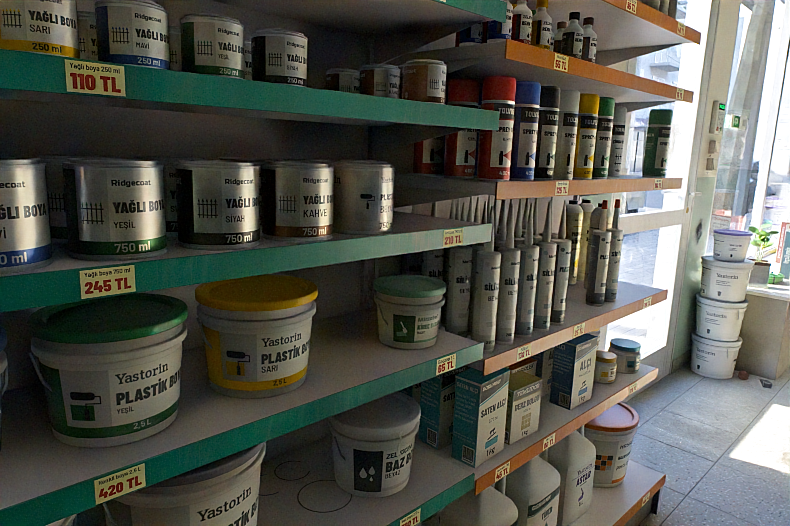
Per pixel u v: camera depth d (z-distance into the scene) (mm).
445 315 1355
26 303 558
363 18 1063
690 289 3200
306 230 816
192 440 726
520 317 1292
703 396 2901
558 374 1568
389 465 1085
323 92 767
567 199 1984
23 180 567
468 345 1121
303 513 1044
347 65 1220
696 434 2496
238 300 813
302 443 1300
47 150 852
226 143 1052
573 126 1296
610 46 1814
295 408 820
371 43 1237
